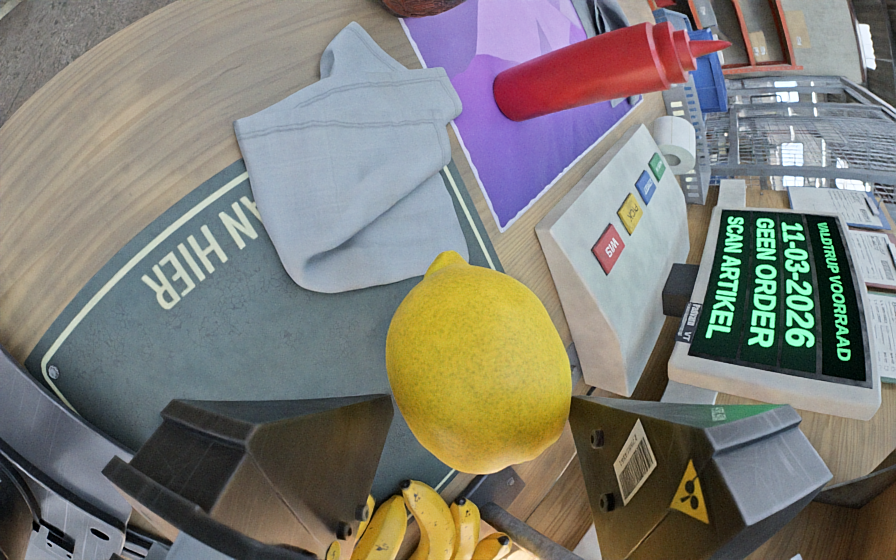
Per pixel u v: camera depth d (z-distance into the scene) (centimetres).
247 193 16.0
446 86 23.9
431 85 22.9
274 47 15.5
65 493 5.5
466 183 26.8
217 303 15.4
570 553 22.9
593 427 9.5
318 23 17.0
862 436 17.7
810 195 57.1
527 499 39.5
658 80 17.5
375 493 23.1
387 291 22.8
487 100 27.4
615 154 41.2
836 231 26.7
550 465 42.1
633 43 16.8
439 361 10.4
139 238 12.0
